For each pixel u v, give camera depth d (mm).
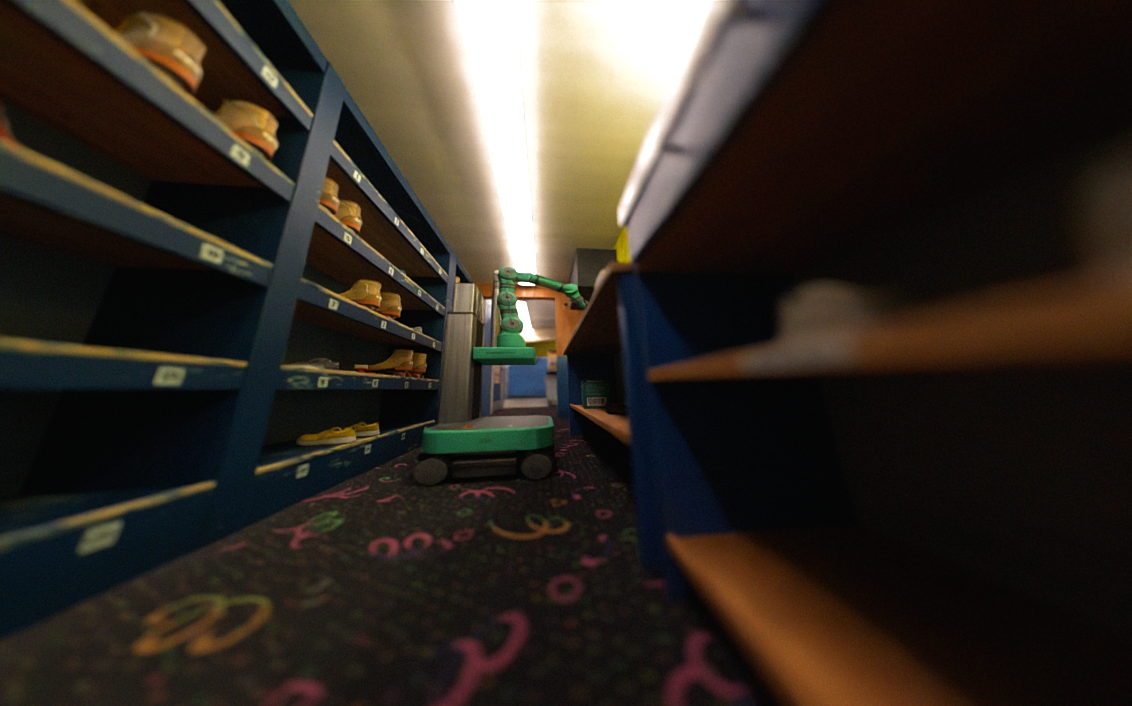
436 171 1544
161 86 496
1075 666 216
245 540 573
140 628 360
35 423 552
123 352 448
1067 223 264
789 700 203
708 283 531
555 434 1850
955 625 254
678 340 493
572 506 710
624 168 1547
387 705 266
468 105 1190
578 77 1091
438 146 1387
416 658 313
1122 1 159
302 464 777
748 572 331
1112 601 245
